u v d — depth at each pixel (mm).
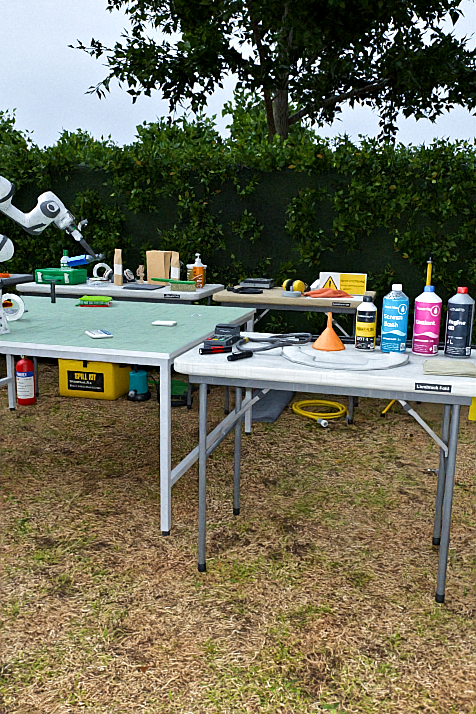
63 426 3799
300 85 14021
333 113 17561
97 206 5018
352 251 4615
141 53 12852
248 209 4743
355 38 12577
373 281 4617
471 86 16210
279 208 4687
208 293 4119
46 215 3037
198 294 3936
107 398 4340
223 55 12898
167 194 4873
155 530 2558
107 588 2156
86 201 4866
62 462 3245
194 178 4800
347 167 4453
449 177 4370
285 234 4710
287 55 14152
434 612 2054
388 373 1956
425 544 2486
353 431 3806
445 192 4320
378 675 1768
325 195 4591
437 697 1685
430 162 4326
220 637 1912
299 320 4800
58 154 4899
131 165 4845
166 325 2948
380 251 4568
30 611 1998
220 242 4733
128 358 2421
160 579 2213
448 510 2037
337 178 4550
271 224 4722
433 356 2216
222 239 4778
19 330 2774
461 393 1870
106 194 4992
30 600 2074
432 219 4445
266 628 1943
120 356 2428
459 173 4354
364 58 17764
